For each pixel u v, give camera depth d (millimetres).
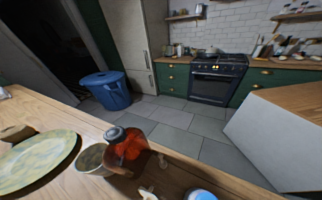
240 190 224
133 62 1685
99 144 259
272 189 776
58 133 382
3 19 3503
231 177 245
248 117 860
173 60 1407
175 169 266
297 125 571
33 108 564
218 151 1047
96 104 1957
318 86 780
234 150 1046
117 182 250
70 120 458
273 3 1083
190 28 1541
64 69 4137
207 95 1555
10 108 579
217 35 1459
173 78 1631
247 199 211
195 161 280
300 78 990
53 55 3962
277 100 662
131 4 1112
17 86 886
